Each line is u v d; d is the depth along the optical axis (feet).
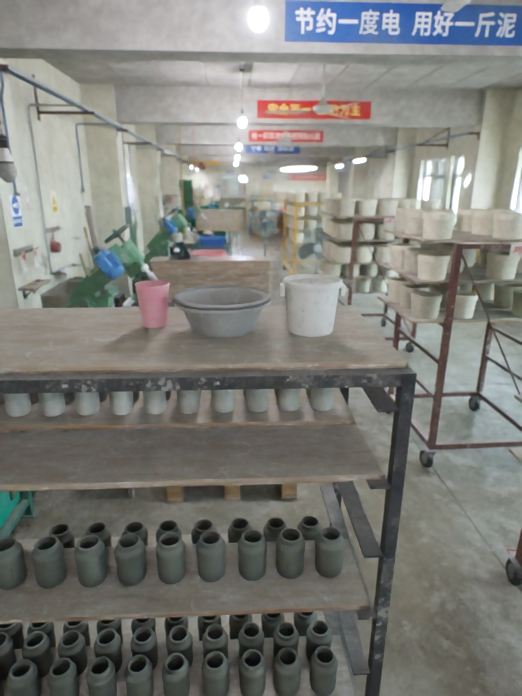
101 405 4.657
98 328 4.021
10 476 3.518
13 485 3.419
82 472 3.569
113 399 4.381
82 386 3.119
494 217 9.557
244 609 3.907
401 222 10.845
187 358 3.329
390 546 3.666
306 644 4.986
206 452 3.842
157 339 3.738
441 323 9.795
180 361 3.271
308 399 4.801
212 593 4.060
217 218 39.608
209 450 3.871
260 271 15.697
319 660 4.603
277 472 3.576
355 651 4.285
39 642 4.739
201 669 4.725
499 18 11.583
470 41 11.710
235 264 15.601
